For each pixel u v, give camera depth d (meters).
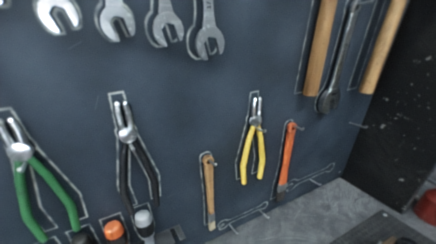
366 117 0.574
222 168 0.410
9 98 0.216
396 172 0.547
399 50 0.476
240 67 0.325
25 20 0.196
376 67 0.426
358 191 0.642
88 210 0.317
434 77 0.439
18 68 0.209
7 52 0.200
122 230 0.335
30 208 0.260
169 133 0.321
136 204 0.354
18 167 0.235
